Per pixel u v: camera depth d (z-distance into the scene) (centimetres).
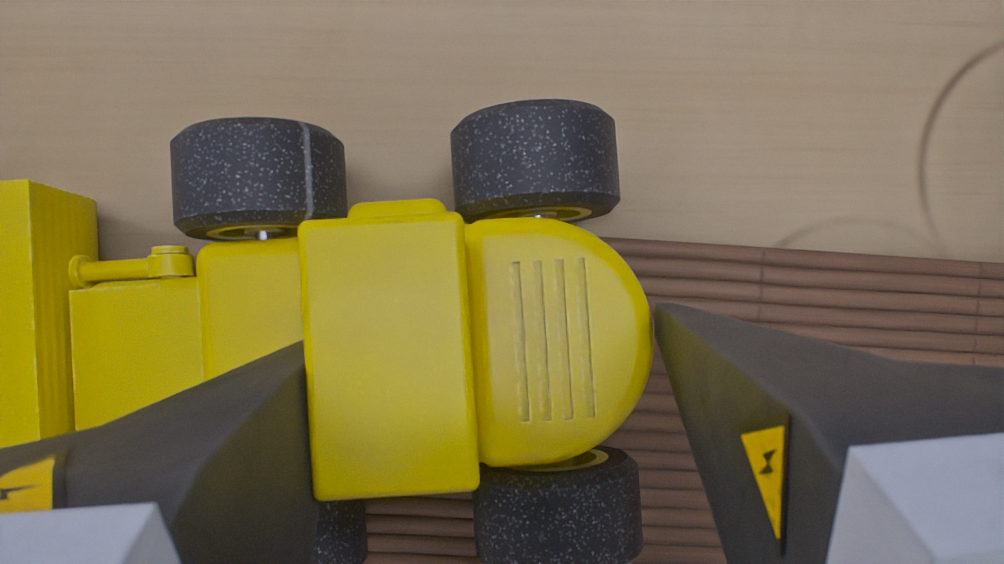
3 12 13.9
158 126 14.1
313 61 14.2
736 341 8.5
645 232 14.6
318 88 14.2
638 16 14.4
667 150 14.6
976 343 14.5
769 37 14.6
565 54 14.4
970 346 14.5
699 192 14.6
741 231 14.7
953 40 14.7
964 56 14.8
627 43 14.5
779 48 14.6
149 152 14.1
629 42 14.5
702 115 14.6
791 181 14.7
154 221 14.2
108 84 14.0
